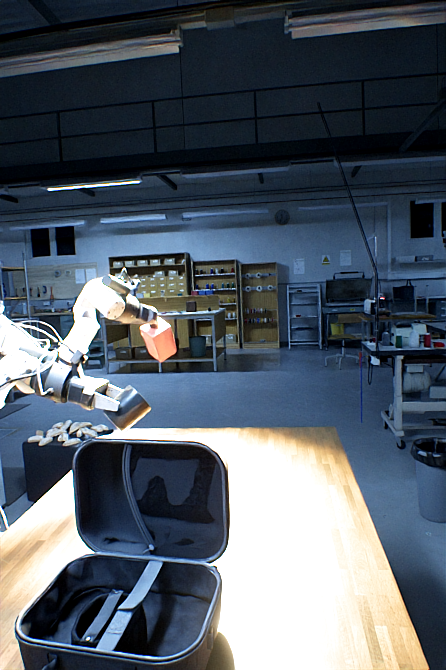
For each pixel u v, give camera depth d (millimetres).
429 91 8476
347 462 1466
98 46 2861
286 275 9241
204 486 820
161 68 9078
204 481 888
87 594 845
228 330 9522
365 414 4511
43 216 9700
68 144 9514
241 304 9189
